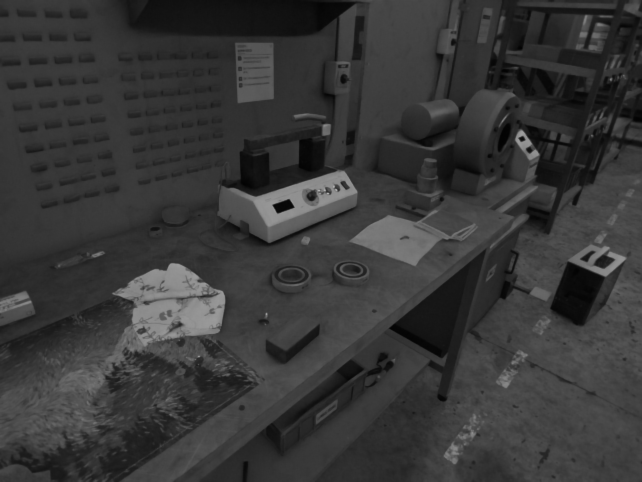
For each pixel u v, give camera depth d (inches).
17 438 22.22
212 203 52.09
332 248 43.25
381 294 36.22
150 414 24.10
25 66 32.98
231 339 30.25
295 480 48.05
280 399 25.65
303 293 35.83
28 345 28.57
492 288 81.79
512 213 73.07
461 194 66.04
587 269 83.31
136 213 44.88
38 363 27.15
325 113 61.80
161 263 39.10
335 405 55.64
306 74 56.20
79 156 38.51
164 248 41.66
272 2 48.18
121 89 39.20
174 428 23.35
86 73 36.49
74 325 30.69
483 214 53.17
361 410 57.41
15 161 34.80
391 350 68.44
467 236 46.90
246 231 44.41
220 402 25.13
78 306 32.76
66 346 28.70
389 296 36.00
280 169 50.88
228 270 38.56
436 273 39.75
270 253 41.74
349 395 57.54
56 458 21.35
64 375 26.36
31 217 37.25
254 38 48.12
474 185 65.11
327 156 65.68
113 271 37.50
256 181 44.18
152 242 42.65
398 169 71.06
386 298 35.72
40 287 34.77
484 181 66.58
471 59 235.24
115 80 38.51
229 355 28.72
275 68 51.95
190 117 45.65
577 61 110.76
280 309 33.69
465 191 66.47
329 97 61.21
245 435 24.13
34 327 30.30
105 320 31.38
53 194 37.97
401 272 39.63
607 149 193.35
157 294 33.43
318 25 54.68
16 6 31.18
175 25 40.83
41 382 25.76
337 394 54.29
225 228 46.26
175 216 44.96
